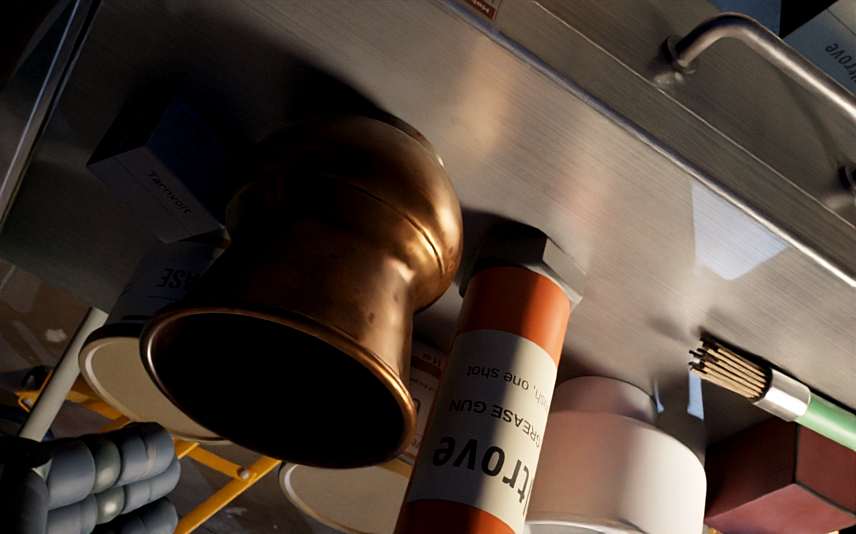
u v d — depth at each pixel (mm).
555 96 449
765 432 586
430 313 598
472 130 477
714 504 596
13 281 2480
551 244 516
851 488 562
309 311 392
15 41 601
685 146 466
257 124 511
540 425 474
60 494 202
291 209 438
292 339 496
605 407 589
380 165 440
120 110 530
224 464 2444
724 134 537
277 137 456
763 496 561
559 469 552
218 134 525
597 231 508
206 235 571
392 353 413
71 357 1772
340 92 480
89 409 2929
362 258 427
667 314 544
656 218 491
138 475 220
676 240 499
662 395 602
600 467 546
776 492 555
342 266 417
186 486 3180
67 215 616
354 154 439
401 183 441
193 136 509
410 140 463
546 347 492
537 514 537
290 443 476
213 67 489
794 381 550
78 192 595
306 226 430
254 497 3111
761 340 541
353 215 435
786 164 555
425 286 465
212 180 515
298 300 395
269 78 485
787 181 496
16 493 183
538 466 561
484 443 449
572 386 607
